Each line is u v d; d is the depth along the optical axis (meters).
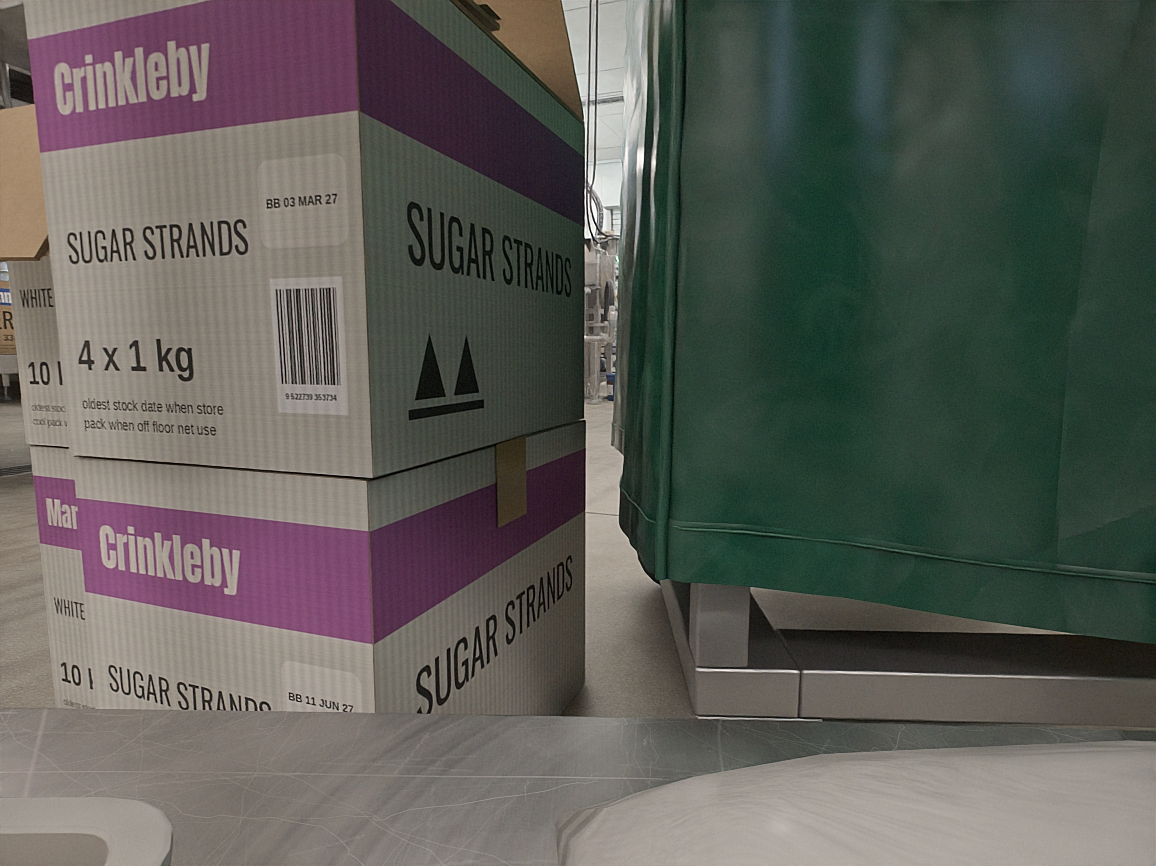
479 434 0.456
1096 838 0.082
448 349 0.413
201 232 0.367
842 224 0.280
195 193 0.365
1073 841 0.082
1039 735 0.243
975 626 0.834
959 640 0.356
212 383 0.378
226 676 0.403
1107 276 0.277
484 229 0.449
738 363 0.281
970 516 0.295
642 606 0.894
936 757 0.115
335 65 0.328
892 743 0.238
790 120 0.271
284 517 0.373
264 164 0.348
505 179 0.475
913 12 0.273
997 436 0.290
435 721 0.251
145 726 0.248
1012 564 0.294
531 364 0.531
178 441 0.392
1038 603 0.294
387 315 0.354
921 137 0.278
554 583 0.599
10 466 1.954
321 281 0.345
